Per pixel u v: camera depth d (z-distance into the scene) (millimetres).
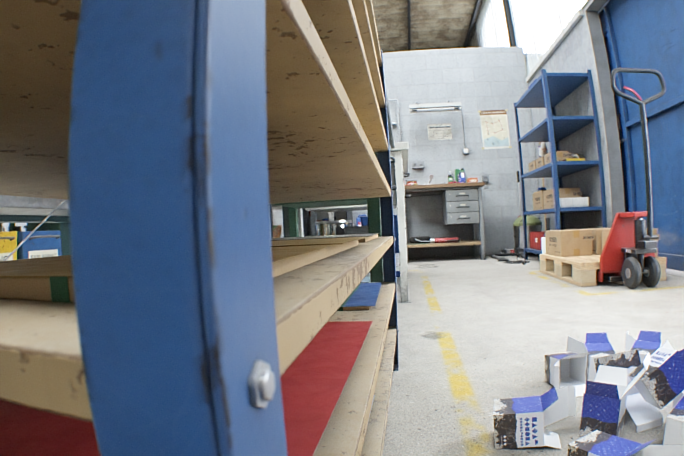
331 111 289
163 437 76
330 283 205
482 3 6655
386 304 819
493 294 2197
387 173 1153
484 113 4814
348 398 361
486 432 712
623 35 2606
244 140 91
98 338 78
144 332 76
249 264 91
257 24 99
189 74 73
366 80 572
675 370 580
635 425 630
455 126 4881
